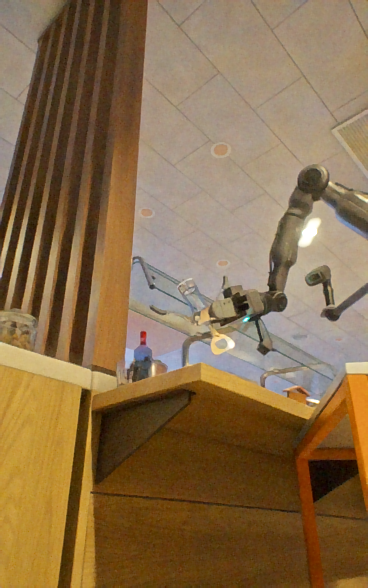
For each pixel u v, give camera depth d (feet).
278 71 7.417
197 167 9.287
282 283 3.342
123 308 3.332
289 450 3.900
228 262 12.427
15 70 7.438
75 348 3.317
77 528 2.450
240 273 12.965
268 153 8.955
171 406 2.408
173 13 6.629
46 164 5.113
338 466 4.141
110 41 5.014
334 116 8.191
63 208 4.157
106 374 2.999
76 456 2.677
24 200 5.148
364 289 4.148
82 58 5.270
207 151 8.910
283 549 3.759
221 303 2.987
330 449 3.331
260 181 9.644
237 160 9.117
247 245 11.727
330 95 7.812
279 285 3.323
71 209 4.220
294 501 4.110
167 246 11.779
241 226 11.017
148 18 6.692
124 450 2.538
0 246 5.119
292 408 2.809
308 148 8.846
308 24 6.772
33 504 2.309
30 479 2.337
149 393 2.442
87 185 3.985
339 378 1.994
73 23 6.366
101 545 2.523
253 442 3.608
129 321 15.708
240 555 3.345
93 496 2.579
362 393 1.839
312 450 3.030
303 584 3.813
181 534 2.982
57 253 3.922
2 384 2.383
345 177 9.546
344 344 17.622
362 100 7.903
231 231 11.195
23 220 4.747
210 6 6.546
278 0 6.486
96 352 3.007
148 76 7.500
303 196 3.399
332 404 2.160
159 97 7.846
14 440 2.337
